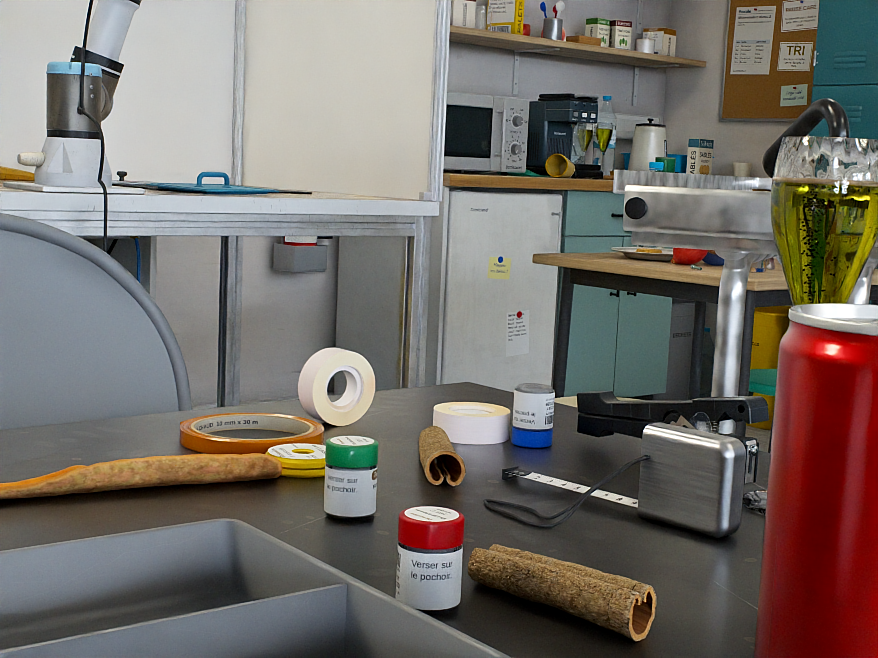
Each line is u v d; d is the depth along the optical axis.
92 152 2.140
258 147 3.095
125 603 0.507
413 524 0.523
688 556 0.627
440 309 4.003
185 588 0.523
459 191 4.003
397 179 2.666
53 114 2.126
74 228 2.095
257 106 3.089
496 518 0.679
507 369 4.236
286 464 0.744
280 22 2.990
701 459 0.658
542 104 4.584
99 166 2.146
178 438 0.834
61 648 0.397
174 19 3.015
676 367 4.940
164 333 1.338
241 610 0.436
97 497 0.684
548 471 0.790
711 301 2.525
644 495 0.685
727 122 5.243
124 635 0.410
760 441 4.527
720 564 0.616
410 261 2.559
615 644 0.505
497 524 0.667
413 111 2.612
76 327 1.294
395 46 2.649
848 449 0.290
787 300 2.543
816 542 0.297
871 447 0.287
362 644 0.456
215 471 0.715
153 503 0.677
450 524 0.524
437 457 0.793
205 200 2.229
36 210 2.042
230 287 3.147
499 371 4.212
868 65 4.182
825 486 0.294
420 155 2.601
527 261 4.231
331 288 4.457
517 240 4.188
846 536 0.291
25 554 0.479
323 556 0.600
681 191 1.164
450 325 4.043
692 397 3.179
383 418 0.930
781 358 0.310
